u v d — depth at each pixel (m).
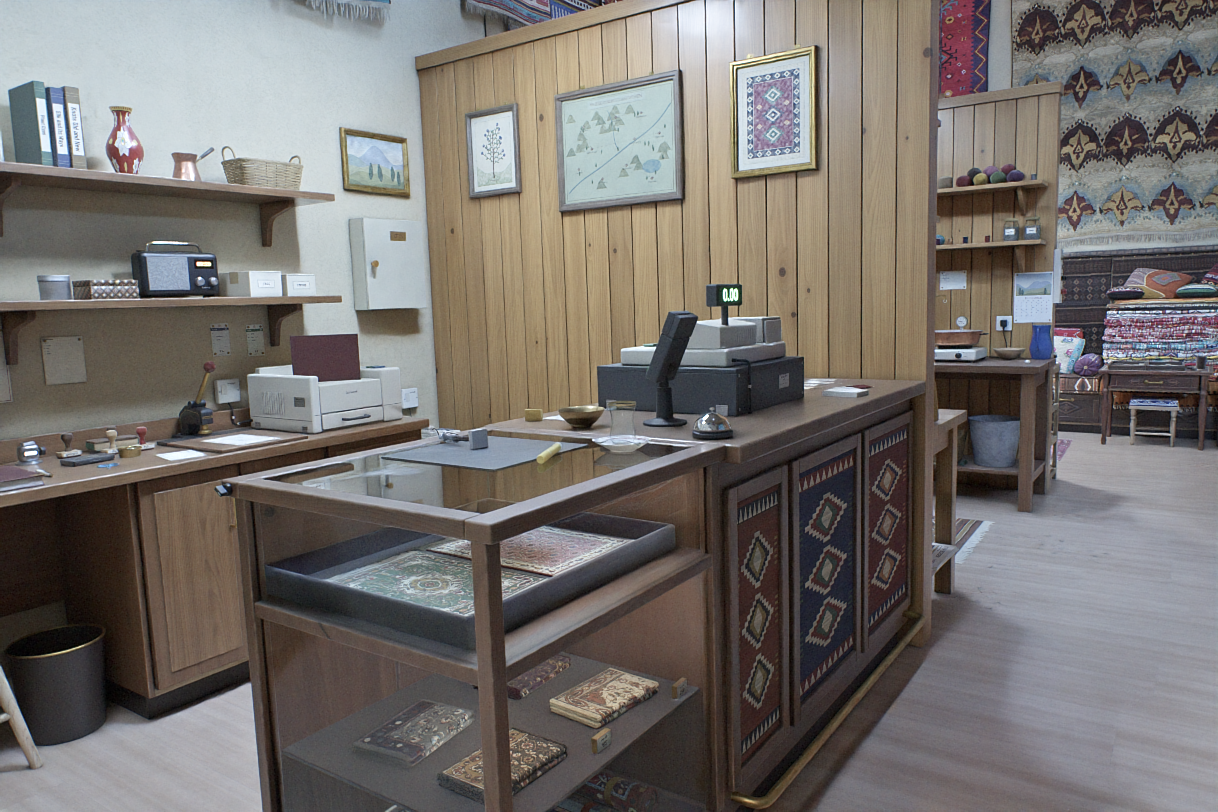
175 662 2.532
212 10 3.073
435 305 3.980
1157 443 6.365
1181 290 6.545
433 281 3.969
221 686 2.722
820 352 2.948
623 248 3.354
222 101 3.119
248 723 2.496
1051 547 3.925
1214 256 6.805
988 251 5.010
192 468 2.531
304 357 3.114
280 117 3.314
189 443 2.775
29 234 2.631
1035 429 4.904
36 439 2.644
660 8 3.134
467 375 3.917
